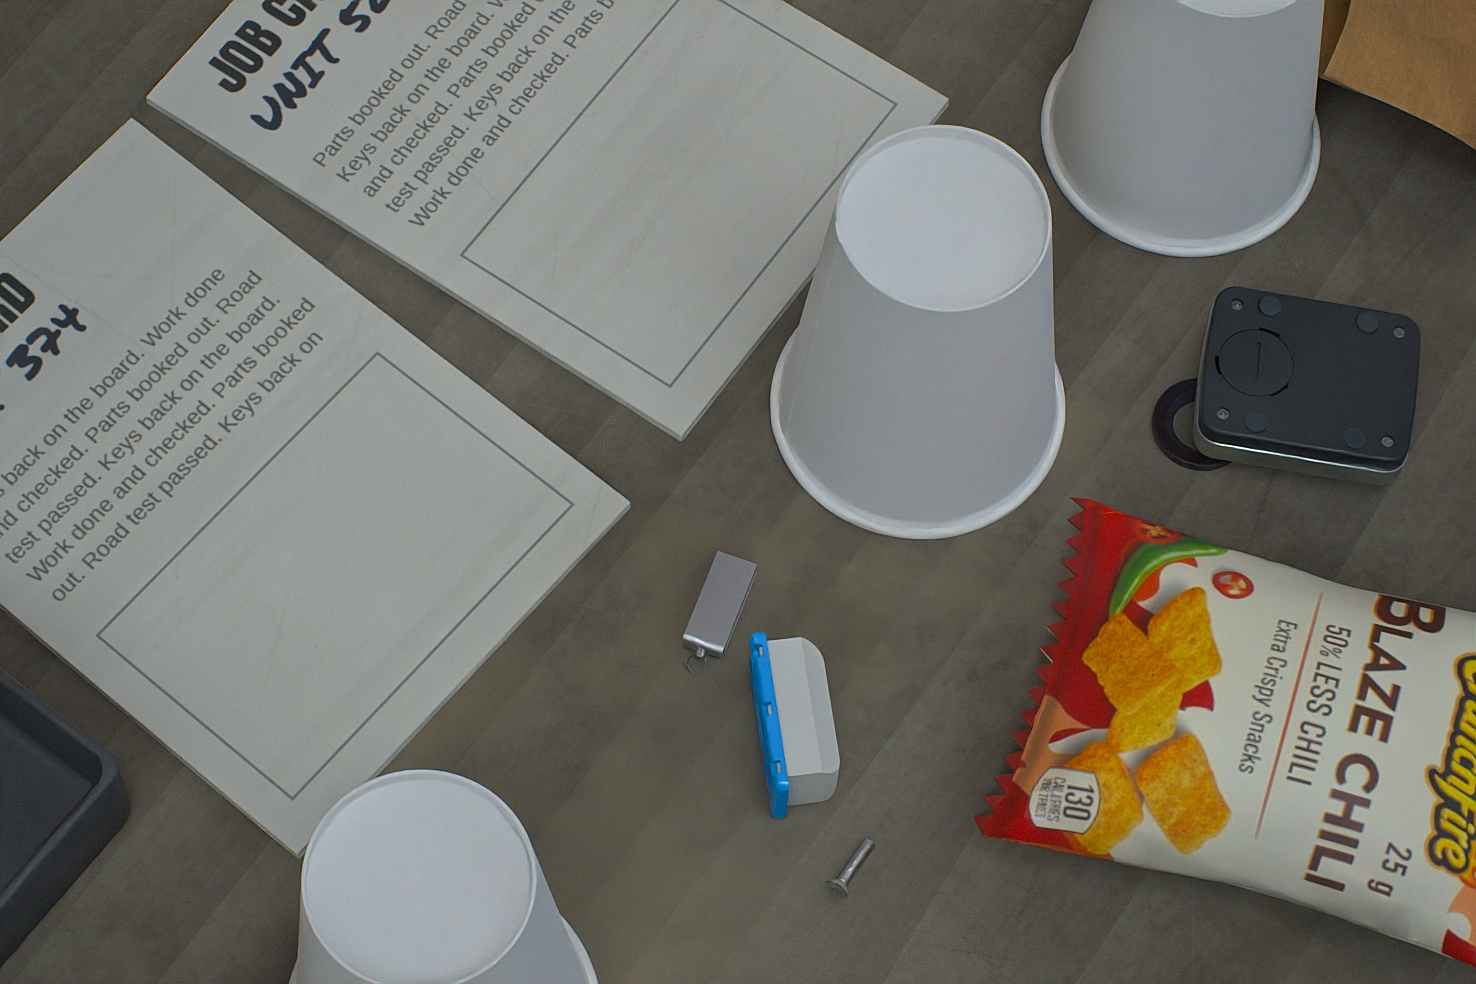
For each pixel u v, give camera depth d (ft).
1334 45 3.851
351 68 3.842
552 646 3.570
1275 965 3.441
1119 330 3.739
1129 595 3.462
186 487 3.622
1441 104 3.729
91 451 3.637
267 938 3.431
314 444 3.646
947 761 3.526
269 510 3.613
